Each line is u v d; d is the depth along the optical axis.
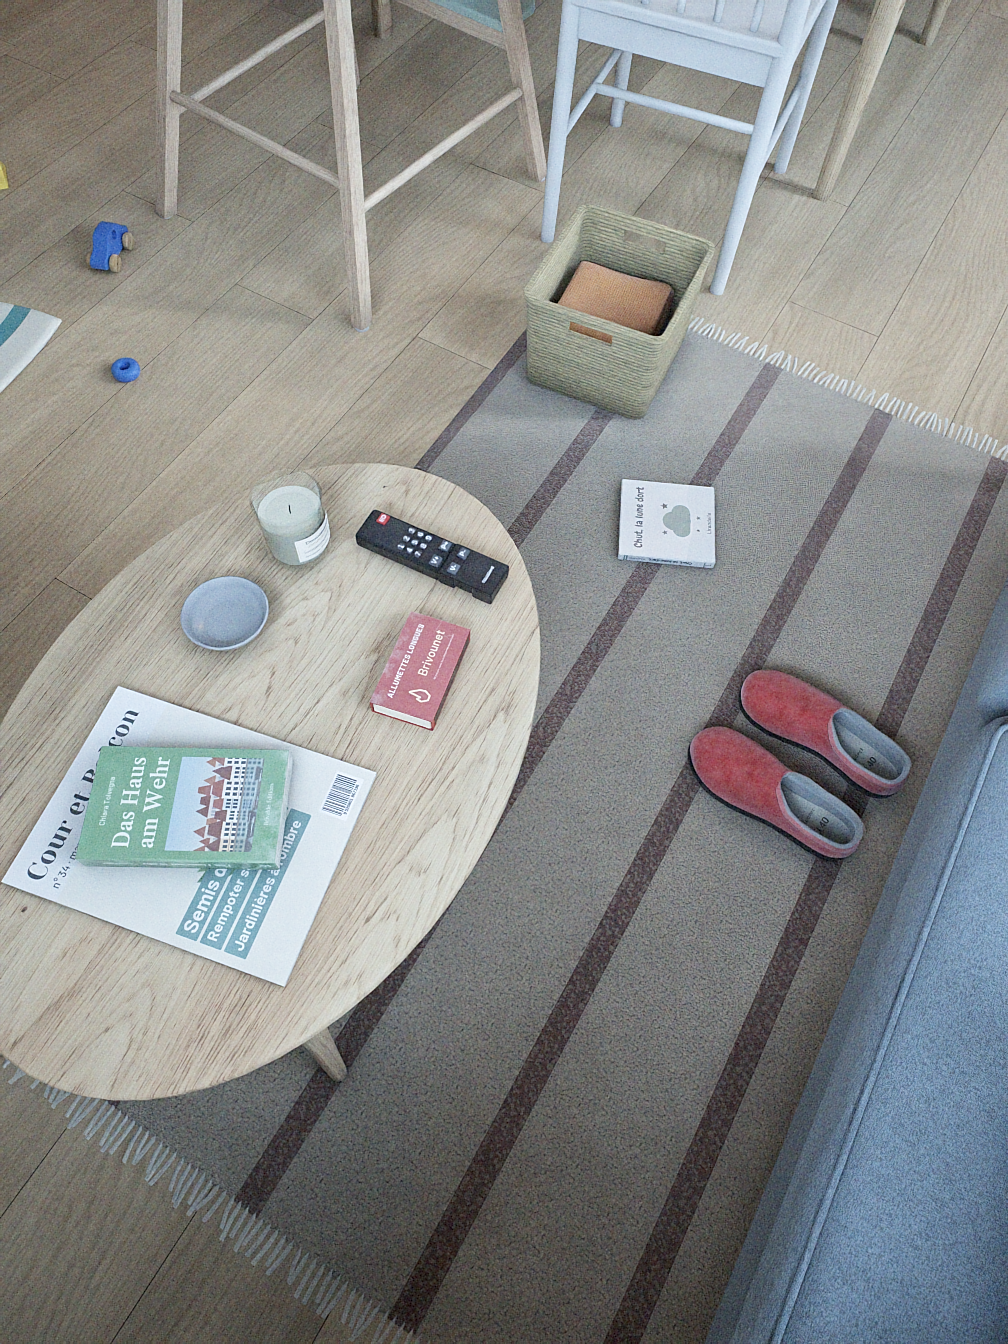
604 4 1.539
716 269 1.826
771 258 1.922
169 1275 1.060
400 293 1.845
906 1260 0.714
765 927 1.259
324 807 0.882
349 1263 1.064
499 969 1.224
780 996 1.216
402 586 1.009
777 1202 0.924
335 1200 1.094
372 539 1.013
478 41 2.281
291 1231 1.078
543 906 1.265
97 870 0.848
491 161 2.054
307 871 0.852
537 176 2.004
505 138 2.096
